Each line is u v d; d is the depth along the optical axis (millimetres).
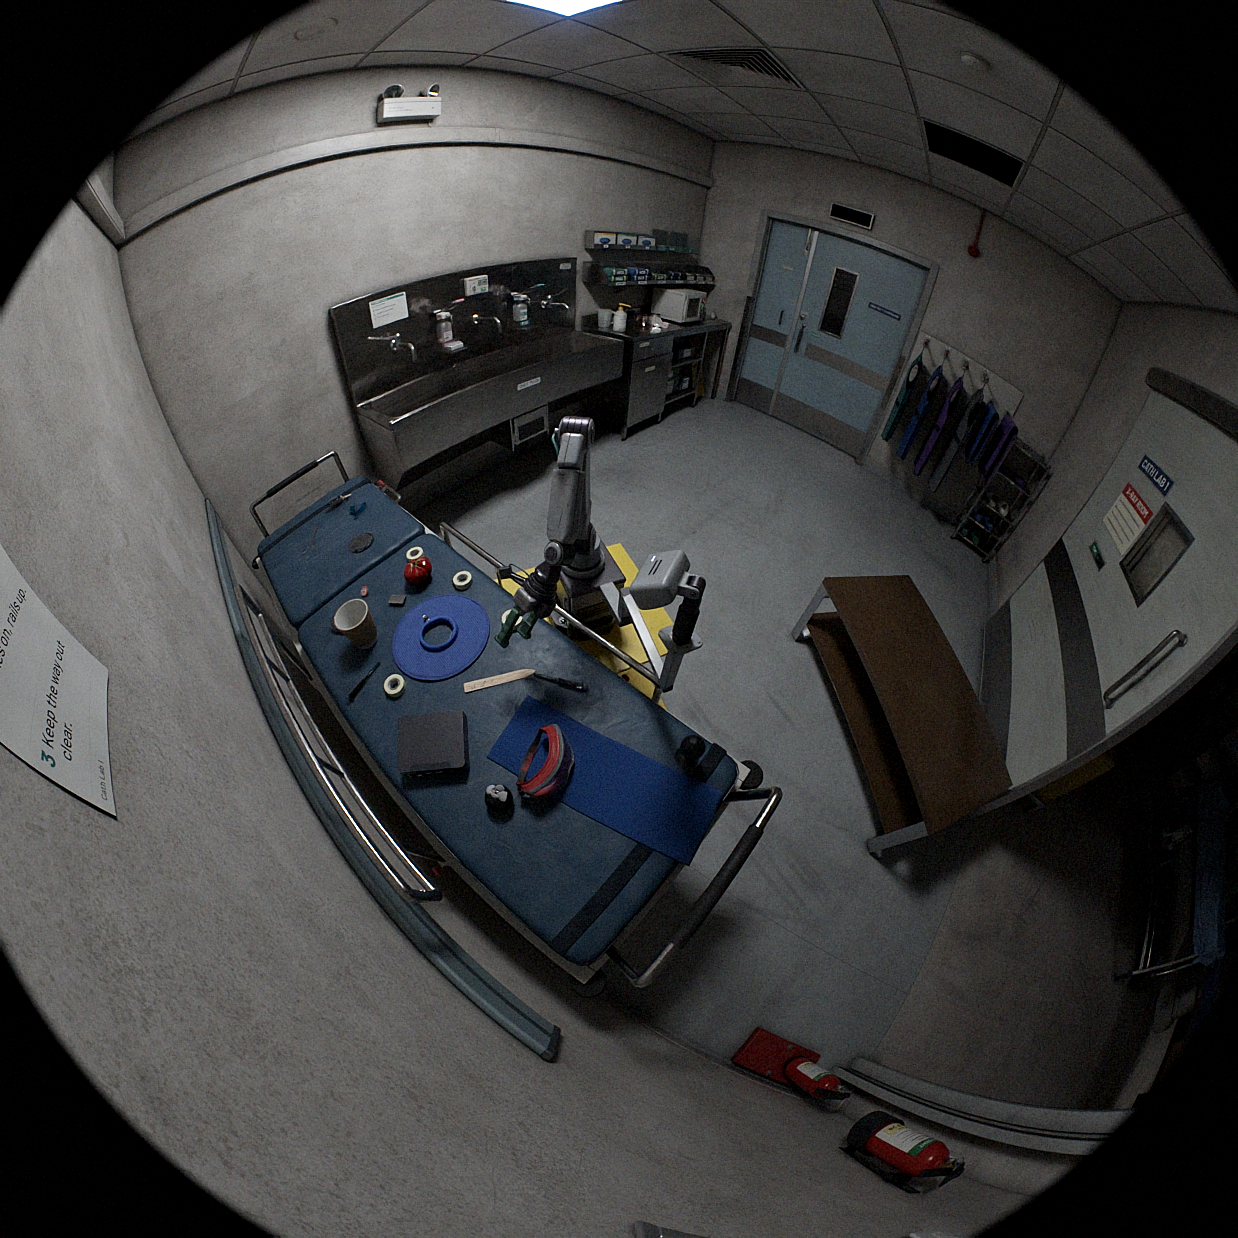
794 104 800
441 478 2526
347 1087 123
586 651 1118
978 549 2887
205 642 567
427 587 1110
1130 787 1409
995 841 1382
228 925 180
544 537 2392
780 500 2839
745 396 3856
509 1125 195
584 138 1305
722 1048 939
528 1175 121
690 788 831
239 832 315
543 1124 223
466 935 738
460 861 717
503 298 1894
